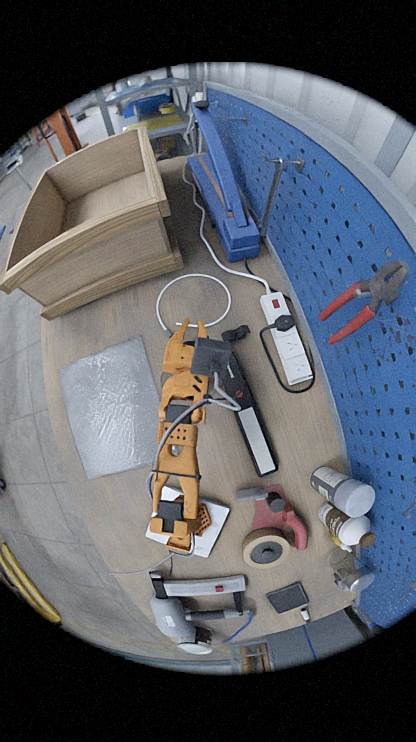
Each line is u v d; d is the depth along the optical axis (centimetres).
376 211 19.9
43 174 39.7
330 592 44.0
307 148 23.9
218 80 40.8
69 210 61.8
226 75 32.3
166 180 68.5
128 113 77.7
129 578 45.2
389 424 30.8
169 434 29.0
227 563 47.5
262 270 61.1
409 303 21.3
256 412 51.9
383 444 33.0
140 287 59.9
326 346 46.8
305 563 47.2
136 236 42.5
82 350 56.8
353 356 37.7
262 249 62.3
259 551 43.9
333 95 15.9
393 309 24.6
